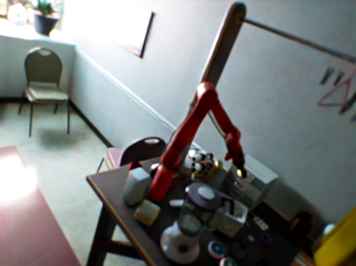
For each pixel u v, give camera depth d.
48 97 2.884
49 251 1.885
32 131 3.036
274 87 1.711
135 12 2.585
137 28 2.592
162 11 2.342
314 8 1.496
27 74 2.943
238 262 1.269
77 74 3.625
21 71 3.265
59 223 2.112
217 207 1.037
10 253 1.779
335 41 1.443
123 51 2.819
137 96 2.739
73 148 3.030
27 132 2.987
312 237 1.652
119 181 1.477
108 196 1.346
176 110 2.363
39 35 3.301
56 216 2.159
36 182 2.397
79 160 2.881
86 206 2.360
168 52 2.349
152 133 2.637
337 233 0.997
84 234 2.105
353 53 1.392
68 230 2.086
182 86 2.278
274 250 1.433
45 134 3.074
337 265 0.934
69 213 2.230
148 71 2.570
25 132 2.975
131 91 2.802
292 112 1.649
